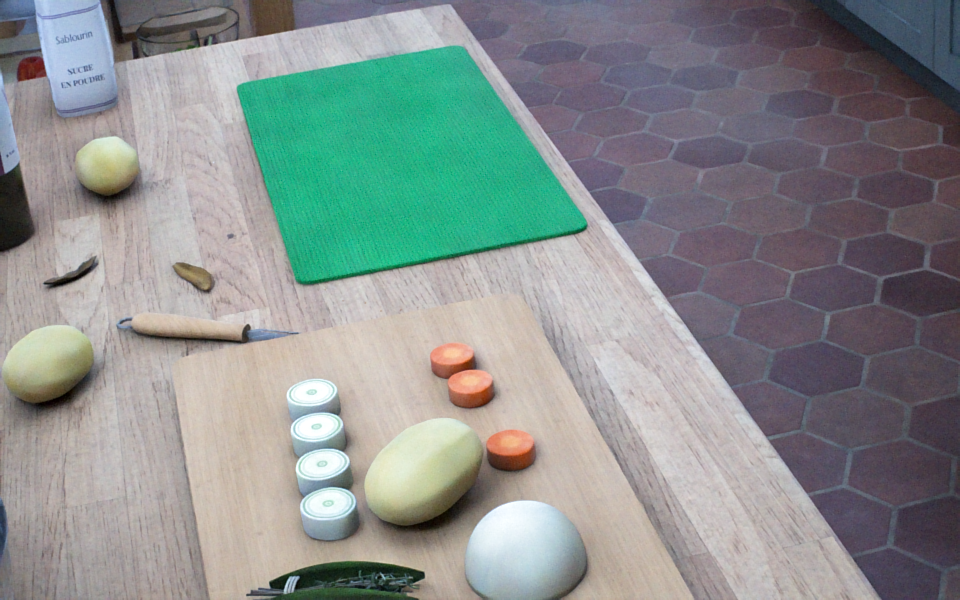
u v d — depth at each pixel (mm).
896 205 3356
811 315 3006
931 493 2507
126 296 1352
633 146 3719
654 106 3907
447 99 1644
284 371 1182
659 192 3504
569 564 937
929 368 2813
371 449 1086
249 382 1173
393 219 1421
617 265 1321
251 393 1160
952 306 2986
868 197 3399
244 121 1655
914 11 3701
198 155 1591
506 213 1411
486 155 1518
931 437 2636
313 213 1446
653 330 1228
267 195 1496
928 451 2602
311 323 1284
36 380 1185
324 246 1388
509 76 4153
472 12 4598
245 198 1495
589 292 1287
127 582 1018
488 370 1158
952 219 3281
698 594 961
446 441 1003
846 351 2888
